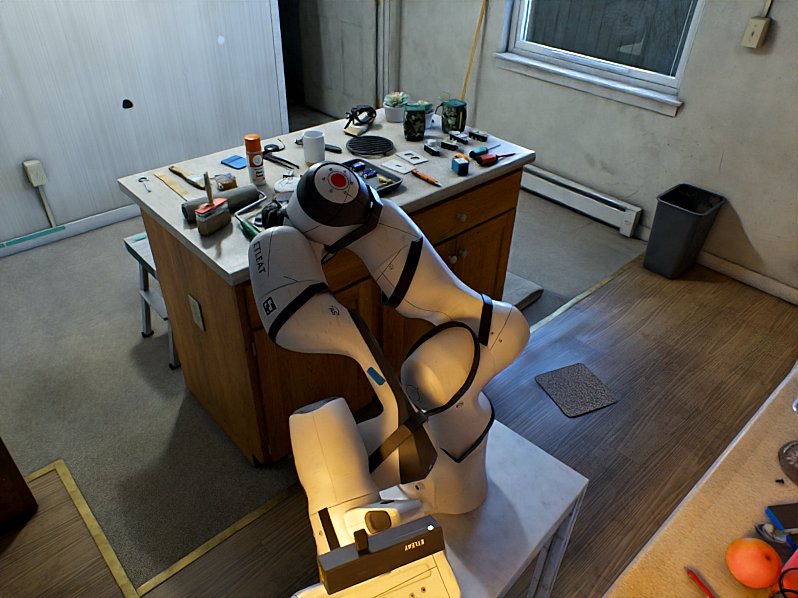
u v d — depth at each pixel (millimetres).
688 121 3113
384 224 939
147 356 2621
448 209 2065
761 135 2886
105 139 3319
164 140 3547
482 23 3832
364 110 2389
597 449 2263
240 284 1614
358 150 2181
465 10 3892
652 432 2340
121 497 2042
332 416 717
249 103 3813
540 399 2469
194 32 3381
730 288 3169
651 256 3241
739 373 2631
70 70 3051
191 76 3483
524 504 1120
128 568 1840
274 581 1817
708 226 3125
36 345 2662
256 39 3650
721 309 3014
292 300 828
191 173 1987
